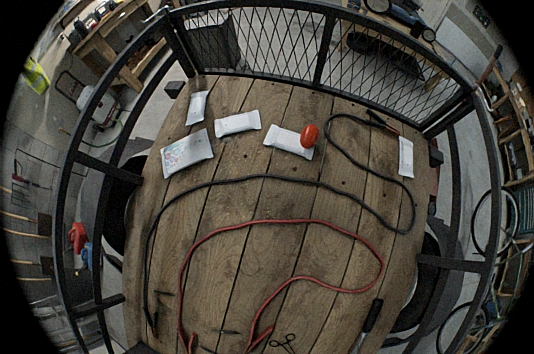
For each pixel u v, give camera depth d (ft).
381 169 1.617
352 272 1.407
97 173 1.354
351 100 1.829
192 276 1.442
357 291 1.328
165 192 1.640
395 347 2.118
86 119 0.731
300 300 1.369
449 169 3.090
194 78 1.980
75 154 0.703
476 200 2.810
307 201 1.576
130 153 1.614
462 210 2.810
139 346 1.037
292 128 1.741
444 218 2.829
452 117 1.105
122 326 2.375
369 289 1.349
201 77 1.974
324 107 1.792
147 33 0.913
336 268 1.426
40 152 1.372
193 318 1.327
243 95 1.860
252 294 1.398
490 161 0.564
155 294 1.383
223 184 1.636
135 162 1.856
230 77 1.941
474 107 0.713
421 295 1.190
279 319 1.327
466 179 2.990
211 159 1.697
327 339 1.235
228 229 1.514
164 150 1.675
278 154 1.683
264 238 1.516
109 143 3.545
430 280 1.185
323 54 1.331
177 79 3.918
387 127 1.654
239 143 1.723
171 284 1.418
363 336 1.132
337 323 1.281
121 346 2.077
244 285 1.420
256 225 1.544
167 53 4.332
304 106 1.799
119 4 1.326
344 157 1.657
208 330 1.294
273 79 1.898
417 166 1.609
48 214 1.759
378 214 1.488
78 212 3.177
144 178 1.684
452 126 1.144
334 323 1.284
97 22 1.216
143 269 1.449
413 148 1.660
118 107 3.599
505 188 1.379
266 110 1.800
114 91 3.819
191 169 1.682
